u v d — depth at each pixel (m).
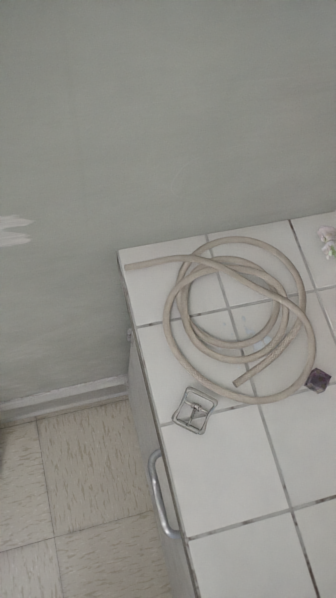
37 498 1.290
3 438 1.336
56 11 0.279
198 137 0.419
